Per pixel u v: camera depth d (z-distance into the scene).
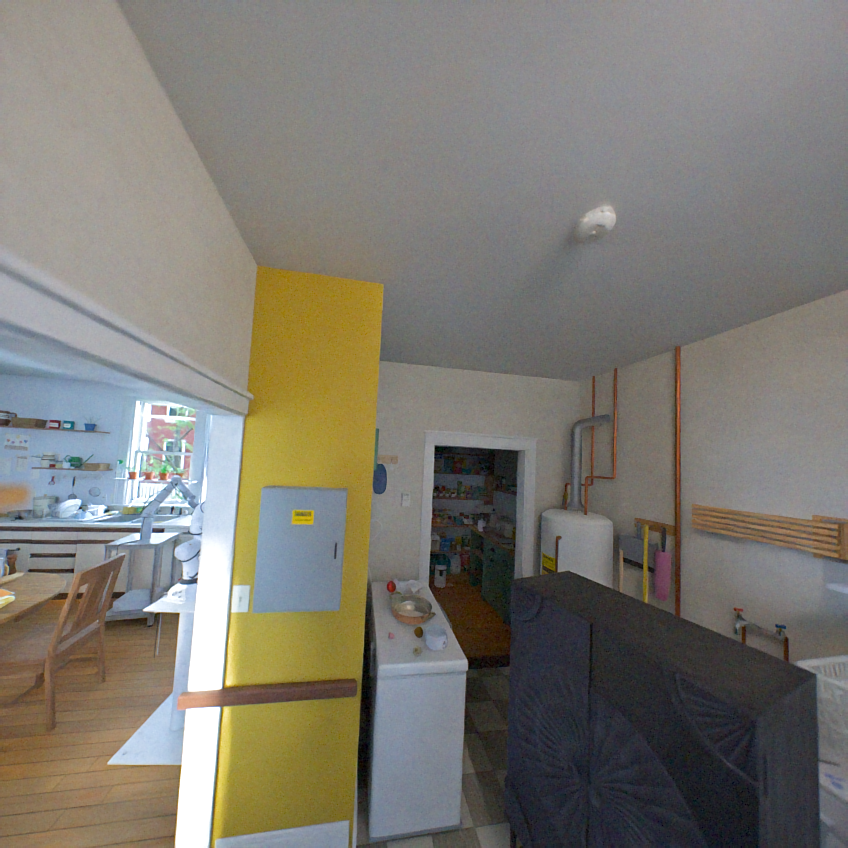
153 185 0.656
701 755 0.701
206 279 0.890
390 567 2.371
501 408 2.591
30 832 1.276
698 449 1.746
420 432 2.461
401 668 1.336
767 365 1.468
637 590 2.069
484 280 1.301
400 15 0.538
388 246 1.124
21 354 0.497
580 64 0.591
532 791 1.141
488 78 0.620
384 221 1.007
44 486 3.680
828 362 1.275
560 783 1.033
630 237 1.020
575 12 0.524
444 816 1.338
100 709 1.885
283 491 1.155
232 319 1.076
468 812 1.432
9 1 0.387
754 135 0.698
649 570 1.954
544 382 2.672
